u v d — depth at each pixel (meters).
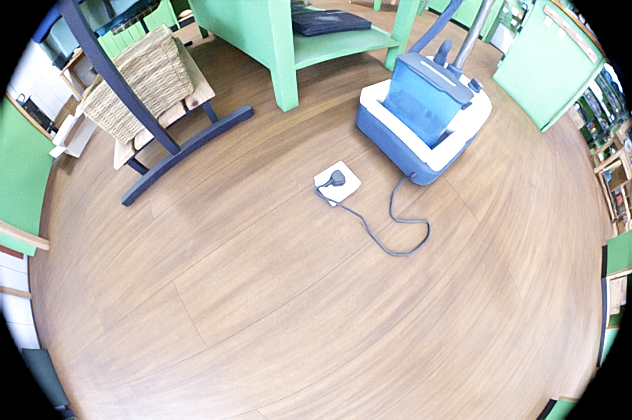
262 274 0.376
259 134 0.508
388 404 0.256
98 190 0.460
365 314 0.344
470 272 0.363
